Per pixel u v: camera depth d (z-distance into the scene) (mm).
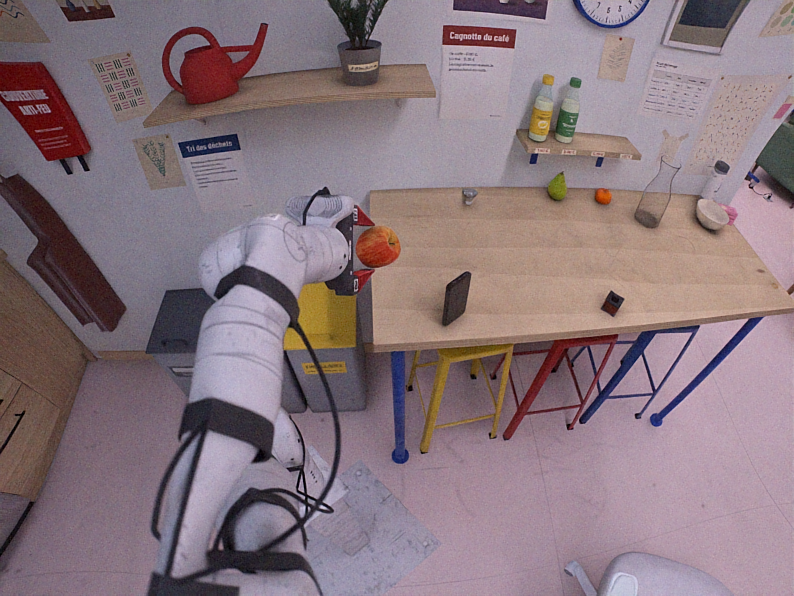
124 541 1438
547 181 1400
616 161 1334
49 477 1591
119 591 1307
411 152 1287
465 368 2080
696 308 1042
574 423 1799
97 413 1844
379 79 971
